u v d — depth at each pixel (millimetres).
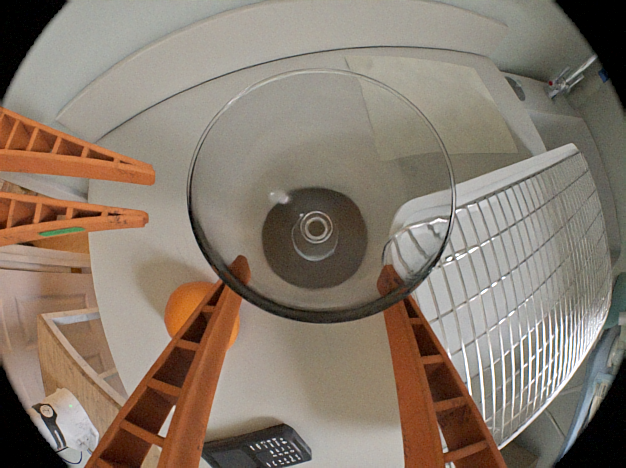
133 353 193
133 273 207
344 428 184
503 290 128
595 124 268
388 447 178
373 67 246
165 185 221
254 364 196
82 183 315
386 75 244
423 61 251
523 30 180
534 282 203
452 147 229
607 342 191
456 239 211
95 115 191
